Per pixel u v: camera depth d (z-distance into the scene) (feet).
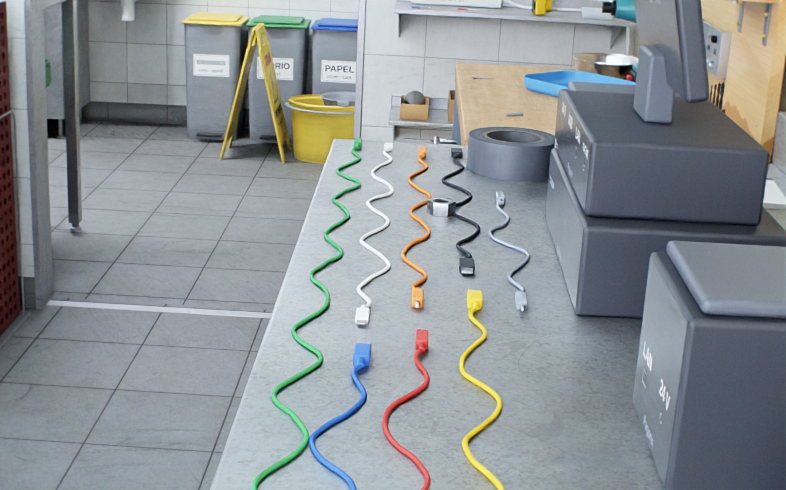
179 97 19.597
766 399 2.612
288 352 3.378
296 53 18.307
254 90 18.518
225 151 18.106
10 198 10.914
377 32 10.703
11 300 11.085
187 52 18.369
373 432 2.931
